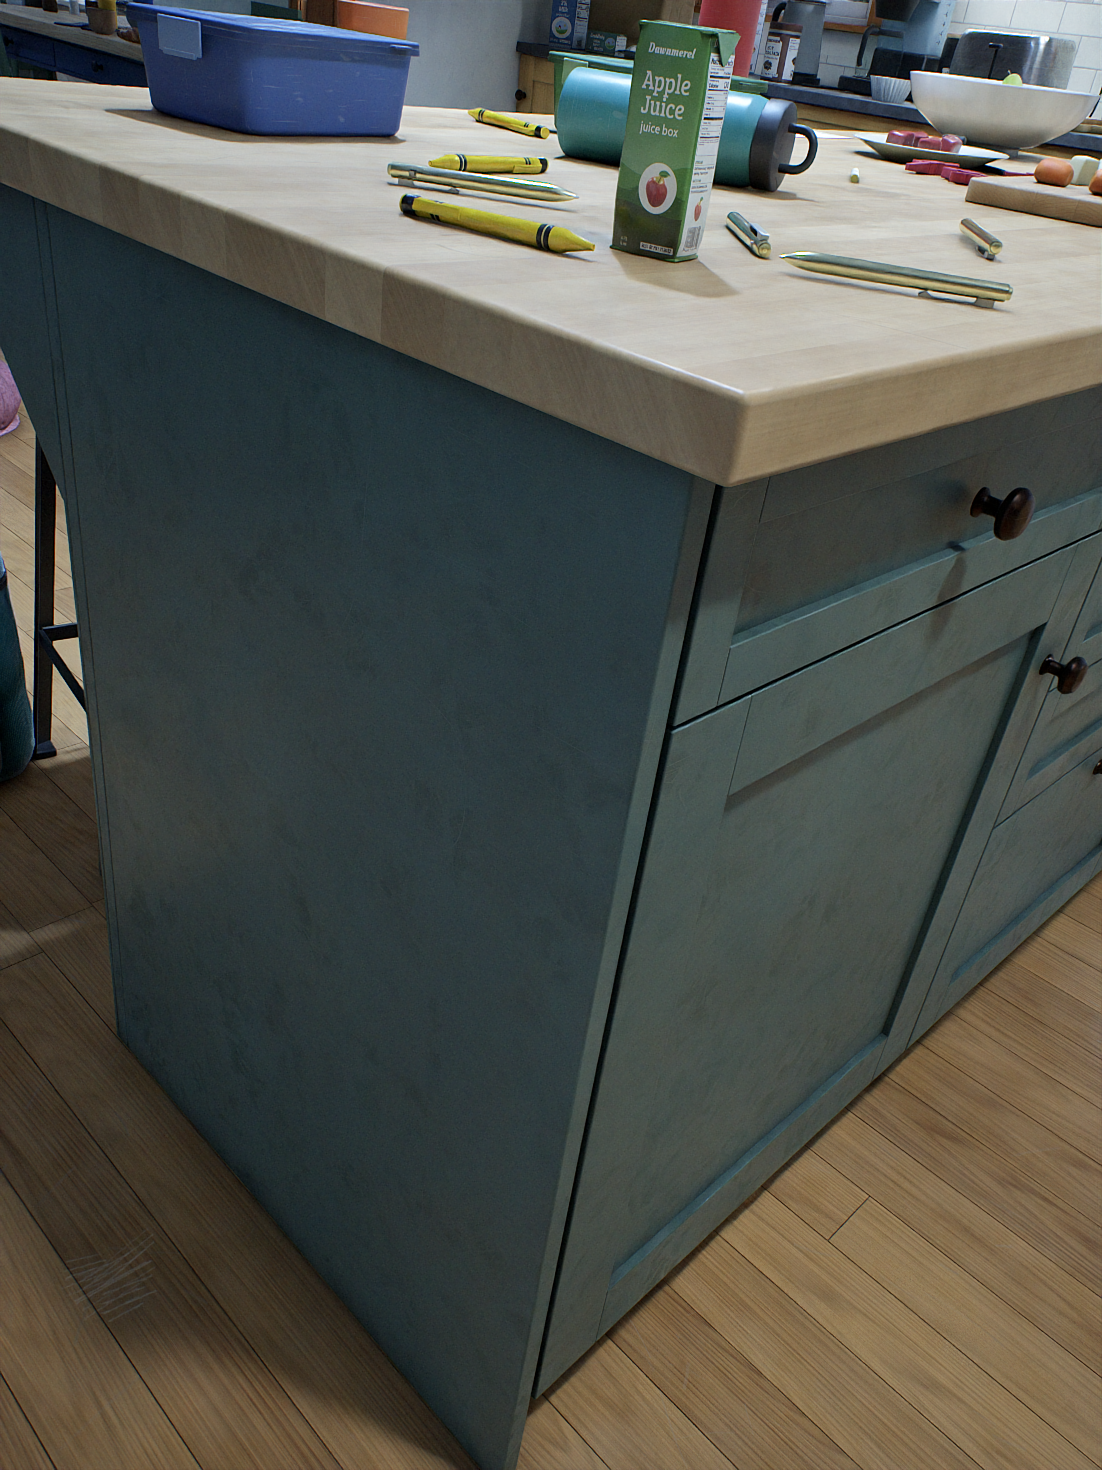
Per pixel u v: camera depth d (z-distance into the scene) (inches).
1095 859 62.43
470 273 23.62
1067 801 51.71
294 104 38.27
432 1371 39.16
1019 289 30.09
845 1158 51.22
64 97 39.71
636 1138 32.71
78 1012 53.00
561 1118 29.30
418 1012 32.76
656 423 19.61
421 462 25.46
